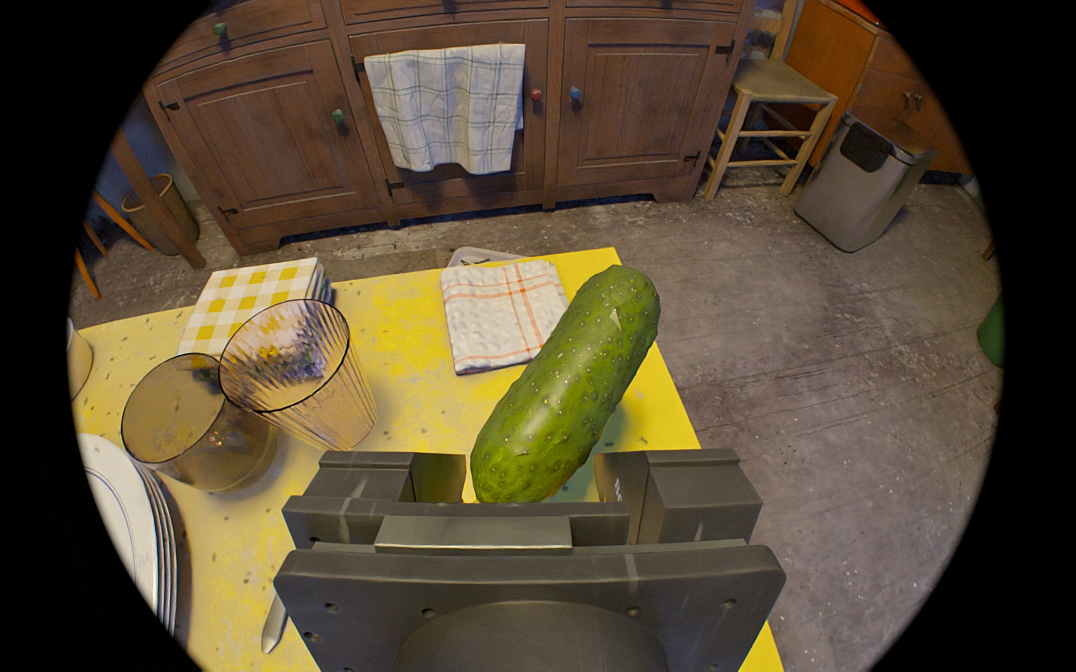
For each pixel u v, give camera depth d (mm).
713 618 78
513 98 1131
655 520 100
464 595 73
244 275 346
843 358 1205
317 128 1141
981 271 1485
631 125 1334
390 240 1485
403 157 1209
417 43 1015
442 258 1433
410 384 344
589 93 1225
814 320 1293
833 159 1375
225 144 1104
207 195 1214
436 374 350
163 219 1203
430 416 327
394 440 315
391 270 1395
